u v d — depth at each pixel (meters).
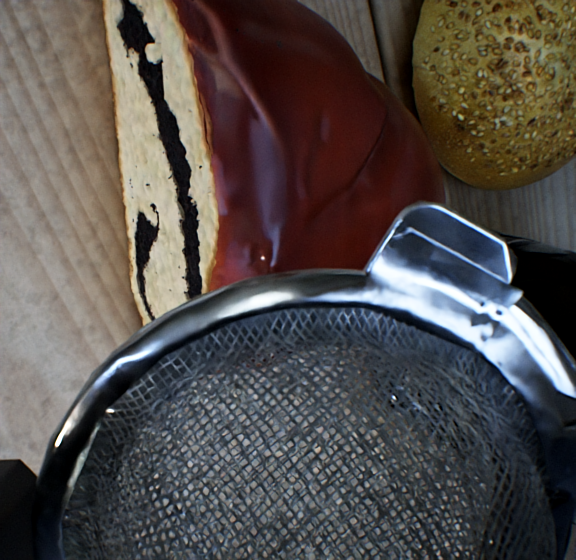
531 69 0.266
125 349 0.085
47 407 0.264
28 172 0.238
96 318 0.262
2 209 0.238
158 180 0.235
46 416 0.264
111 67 0.239
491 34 0.263
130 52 0.228
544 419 0.089
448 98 0.274
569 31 0.266
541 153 0.284
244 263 0.223
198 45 0.207
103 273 0.259
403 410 0.075
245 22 0.208
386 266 0.084
